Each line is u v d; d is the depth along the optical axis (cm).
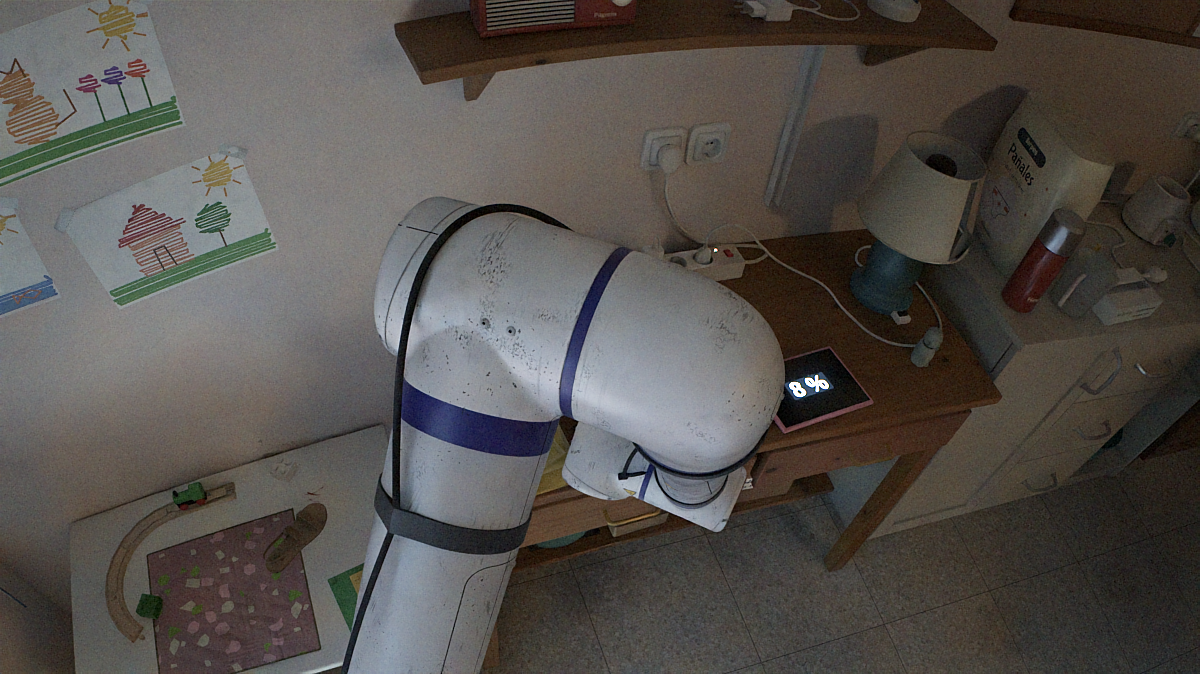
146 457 147.8
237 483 157.6
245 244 108.0
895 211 103.4
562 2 72.9
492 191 111.1
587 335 40.8
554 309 40.9
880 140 112.4
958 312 127.2
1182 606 183.6
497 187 110.6
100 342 116.4
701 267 125.2
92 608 149.7
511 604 196.2
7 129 76.3
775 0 75.7
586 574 197.9
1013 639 184.1
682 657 188.5
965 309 125.0
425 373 46.6
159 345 121.7
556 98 96.6
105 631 147.6
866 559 194.8
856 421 116.9
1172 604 184.1
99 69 73.8
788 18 76.9
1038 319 114.5
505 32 75.9
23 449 132.7
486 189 110.5
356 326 132.4
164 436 143.9
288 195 101.9
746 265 130.7
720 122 105.4
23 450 133.0
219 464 157.7
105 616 148.8
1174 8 80.9
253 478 157.8
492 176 108.3
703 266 125.3
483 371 44.8
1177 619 182.3
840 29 76.9
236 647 144.3
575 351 41.6
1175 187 114.1
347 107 90.6
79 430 133.8
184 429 144.0
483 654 61.8
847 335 123.7
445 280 42.5
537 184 111.7
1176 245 123.2
